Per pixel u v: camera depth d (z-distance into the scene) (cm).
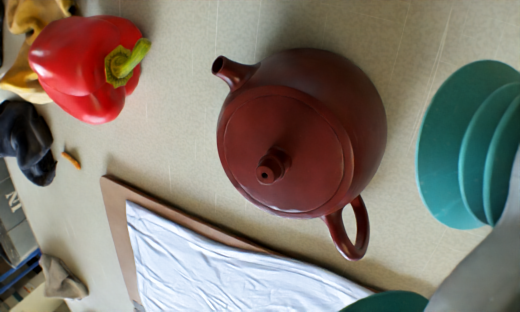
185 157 26.2
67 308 314.1
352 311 5.5
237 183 17.8
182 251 31.1
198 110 23.4
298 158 15.1
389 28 15.5
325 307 26.1
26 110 33.8
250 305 30.6
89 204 37.8
